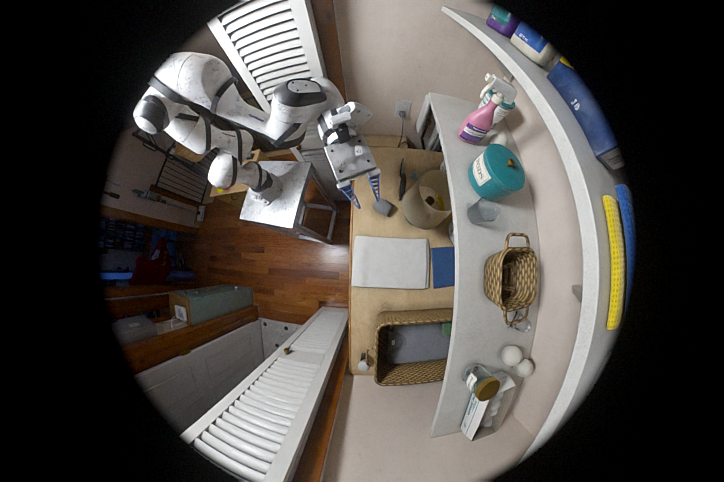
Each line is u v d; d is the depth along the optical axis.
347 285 1.624
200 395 0.535
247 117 0.259
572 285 0.209
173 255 1.698
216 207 1.775
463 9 0.143
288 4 0.129
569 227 0.244
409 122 0.736
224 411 0.224
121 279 1.032
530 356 0.308
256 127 0.284
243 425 0.209
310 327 1.038
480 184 0.345
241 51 0.225
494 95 0.226
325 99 0.258
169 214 1.215
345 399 0.504
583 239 0.077
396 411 0.433
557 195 0.276
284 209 0.767
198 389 0.542
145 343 0.323
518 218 0.368
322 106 0.267
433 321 0.528
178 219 1.367
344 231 1.694
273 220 0.761
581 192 0.075
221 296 1.131
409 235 0.770
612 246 0.054
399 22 0.238
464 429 0.256
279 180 0.772
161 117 0.131
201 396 0.539
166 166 1.011
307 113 0.264
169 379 0.363
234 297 1.307
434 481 0.128
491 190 0.327
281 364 0.564
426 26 0.237
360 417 0.406
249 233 1.715
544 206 0.331
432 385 0.567
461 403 0.300
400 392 0.546
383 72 0.452
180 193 1.354
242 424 0.211
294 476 0.126
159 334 0.478
